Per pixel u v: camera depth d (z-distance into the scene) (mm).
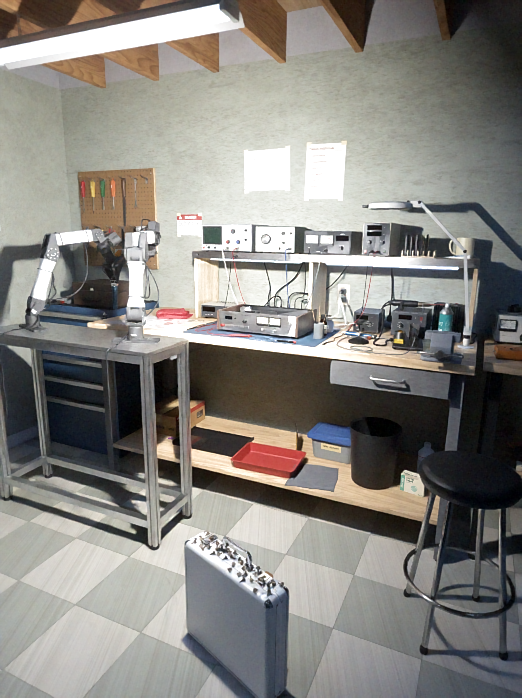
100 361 2873
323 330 2190
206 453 2602
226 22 1720
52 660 1560
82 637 1650
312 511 2424
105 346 1991
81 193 3179
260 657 1377
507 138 2177
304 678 1509
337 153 2498
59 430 3142
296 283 2742
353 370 1986
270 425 3010
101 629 1685
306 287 2722
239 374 3026
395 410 2657
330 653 1601
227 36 2611
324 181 2556
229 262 2891
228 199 2808
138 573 1965
